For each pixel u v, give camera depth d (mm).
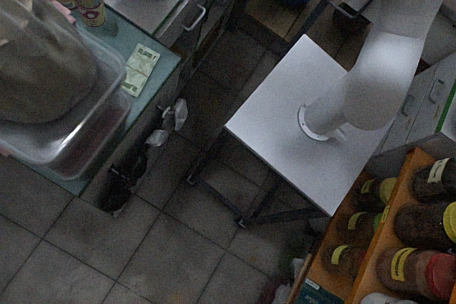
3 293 1457
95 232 1597
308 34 1865
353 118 643
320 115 827
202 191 1764
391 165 1434
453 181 1013
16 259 1495
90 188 823
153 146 1084
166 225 1684
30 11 370
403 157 1340
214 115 1867
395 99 551
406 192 1175
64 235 1562
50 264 1524
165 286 1625
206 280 1678
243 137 861
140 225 1653
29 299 1477
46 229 1548
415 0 455
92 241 1586
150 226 1664
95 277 1558
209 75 1909
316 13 1561
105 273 1572
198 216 1732
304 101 928
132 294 1582
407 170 1195
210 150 1084
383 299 979
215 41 1904
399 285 993
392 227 1133
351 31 1897
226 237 1746
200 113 1849
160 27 910
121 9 875
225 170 1818
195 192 1754
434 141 1165
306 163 890
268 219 1297
